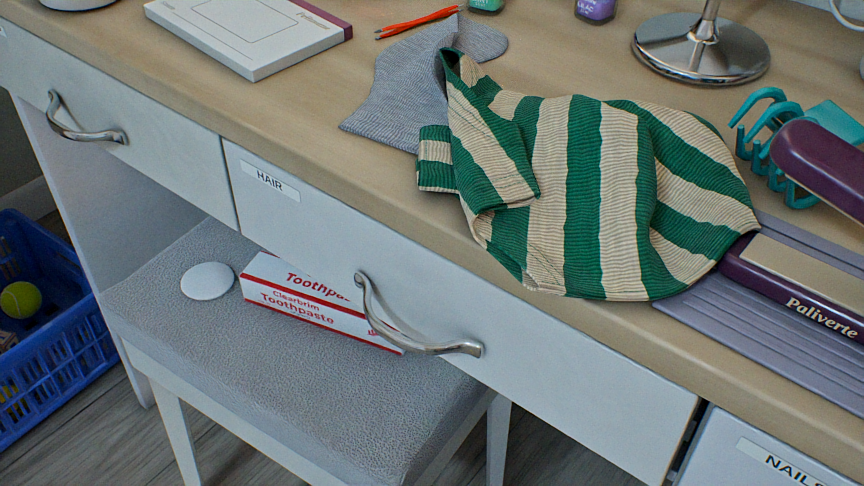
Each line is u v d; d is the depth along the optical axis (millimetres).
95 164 975
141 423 1248
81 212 990
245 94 573
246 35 616
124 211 1047
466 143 484
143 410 1266
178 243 889
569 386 482
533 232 455
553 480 1187
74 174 957
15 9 678
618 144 466
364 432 709
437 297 519
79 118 730
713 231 442
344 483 748
